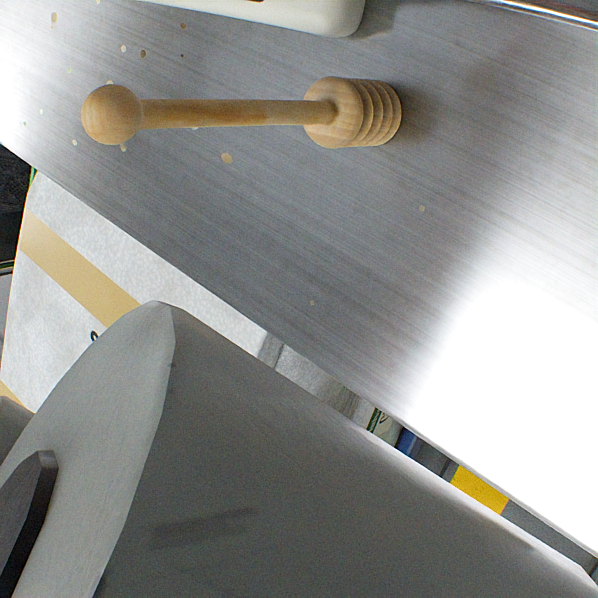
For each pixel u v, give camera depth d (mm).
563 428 211
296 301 261
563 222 199
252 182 262
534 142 199
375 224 236
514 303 213
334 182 242
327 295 253
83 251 712
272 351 615
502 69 200
